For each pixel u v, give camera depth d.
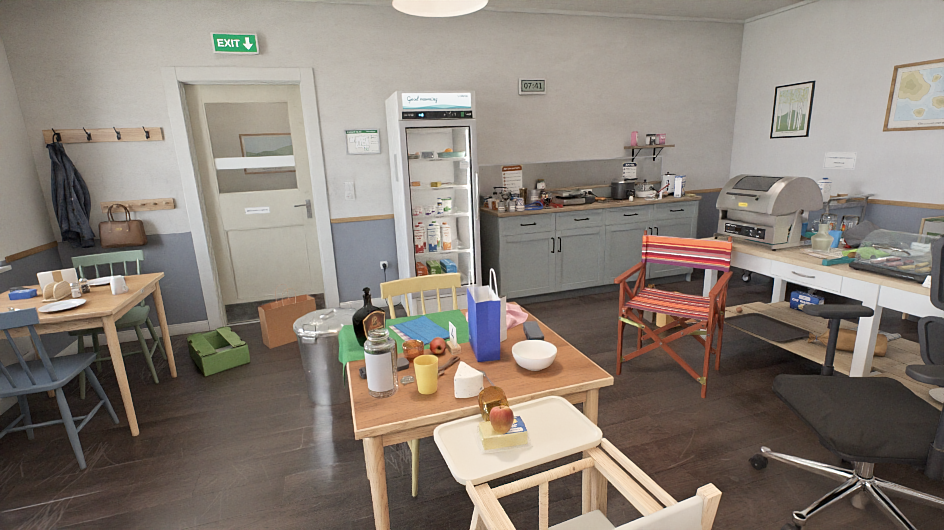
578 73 4.500
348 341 1.775
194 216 3.748
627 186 4.473
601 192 4.754
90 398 2.905
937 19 3.428
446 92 3.476
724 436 2.281
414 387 1.415
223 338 3.593
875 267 2.221
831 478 1.818
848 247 2.753
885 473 1.990
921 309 2.057
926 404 1.612
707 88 4.991
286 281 4.180
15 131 3.193
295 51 3.720
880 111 3.839
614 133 4.766
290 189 4.011
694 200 4.572
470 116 3.568
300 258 4.173
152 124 3.535
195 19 3.471
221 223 3.901
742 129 5.112
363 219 4.170
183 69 3.506
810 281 2.523
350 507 1.922
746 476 2.006
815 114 4.344
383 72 3.957
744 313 3.232
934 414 1.554
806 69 4.378
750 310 3.283
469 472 1.047
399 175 3.647
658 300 2.898
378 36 3.882
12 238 3.041
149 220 3.669
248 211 3.944
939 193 3.528
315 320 2.672
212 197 3.838
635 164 4.919
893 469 2.012
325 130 3.918
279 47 3.679
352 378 1.487
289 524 1.846
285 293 4.192
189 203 3.716
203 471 2.181
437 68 4.085
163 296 3.820
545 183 4.649
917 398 1.651
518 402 1.340
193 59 3.523
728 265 2.767
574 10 4.314
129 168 3.552
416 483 1.962
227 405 2.756
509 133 4.421
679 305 2.796
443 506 1.906
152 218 3.673
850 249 2.722
